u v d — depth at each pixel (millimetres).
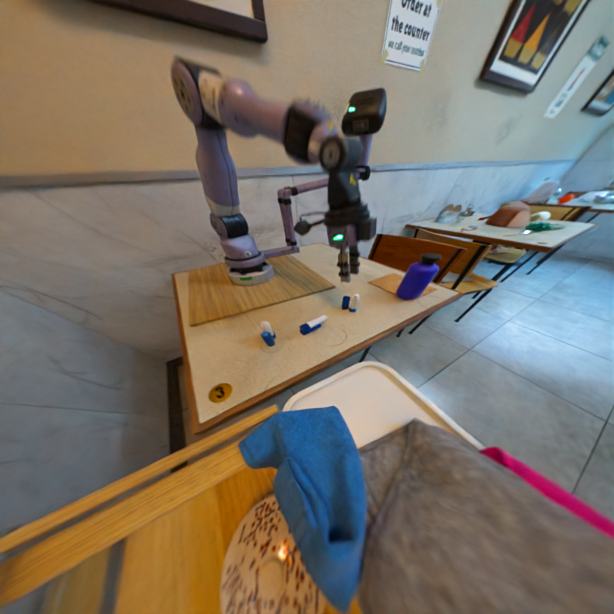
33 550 173
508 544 123
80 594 201
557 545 116
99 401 551
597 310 1335
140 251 582
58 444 411
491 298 1513
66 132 372
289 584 184
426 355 1073
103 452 481
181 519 281
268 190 634
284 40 421
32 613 273
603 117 1410
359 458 193
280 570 187
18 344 454
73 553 171
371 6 447
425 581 122
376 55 516
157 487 205
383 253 878
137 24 330
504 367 988
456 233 956
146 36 341
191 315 434
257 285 542
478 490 146
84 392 527
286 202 455
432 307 438
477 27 585
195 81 213
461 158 981
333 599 140
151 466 208
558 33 719
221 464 220
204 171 310
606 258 1962
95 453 463
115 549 393
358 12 444
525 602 105
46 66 318
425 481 168
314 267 659
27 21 288
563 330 1189
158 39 349
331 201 230
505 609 105
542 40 708
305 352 342
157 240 582
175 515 285
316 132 184
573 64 886
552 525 123
